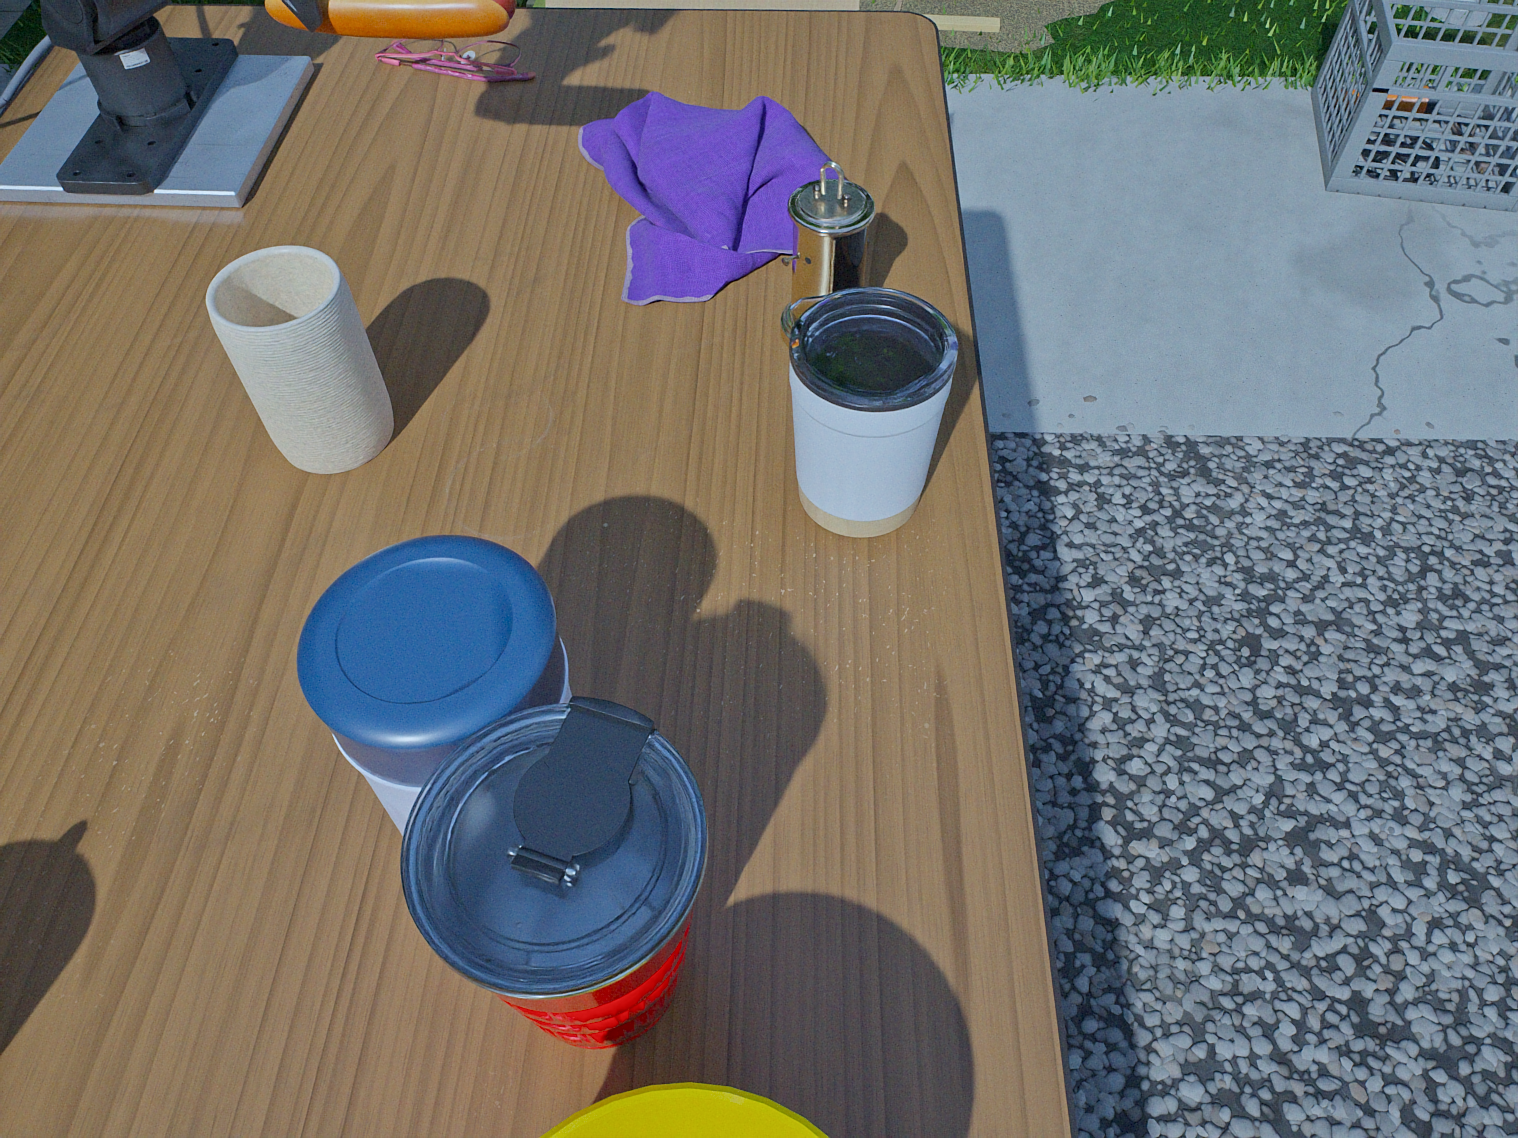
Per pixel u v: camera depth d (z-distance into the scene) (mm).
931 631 610
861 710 581
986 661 598
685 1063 479
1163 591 1532
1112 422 1721
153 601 623
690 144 824
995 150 2147
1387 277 1921
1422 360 1799
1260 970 1230
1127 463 1671
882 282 782
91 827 544
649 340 748
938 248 804
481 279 786
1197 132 2179
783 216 804
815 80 935
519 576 448
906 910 518
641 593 625
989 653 601
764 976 501
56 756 567
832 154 873
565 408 711
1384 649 1476
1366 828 1328
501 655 426
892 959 505
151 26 832
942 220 823
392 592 444
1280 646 1479
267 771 561
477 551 455
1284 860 1305
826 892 523
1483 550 1572
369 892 524
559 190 847
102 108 856
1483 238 1983
